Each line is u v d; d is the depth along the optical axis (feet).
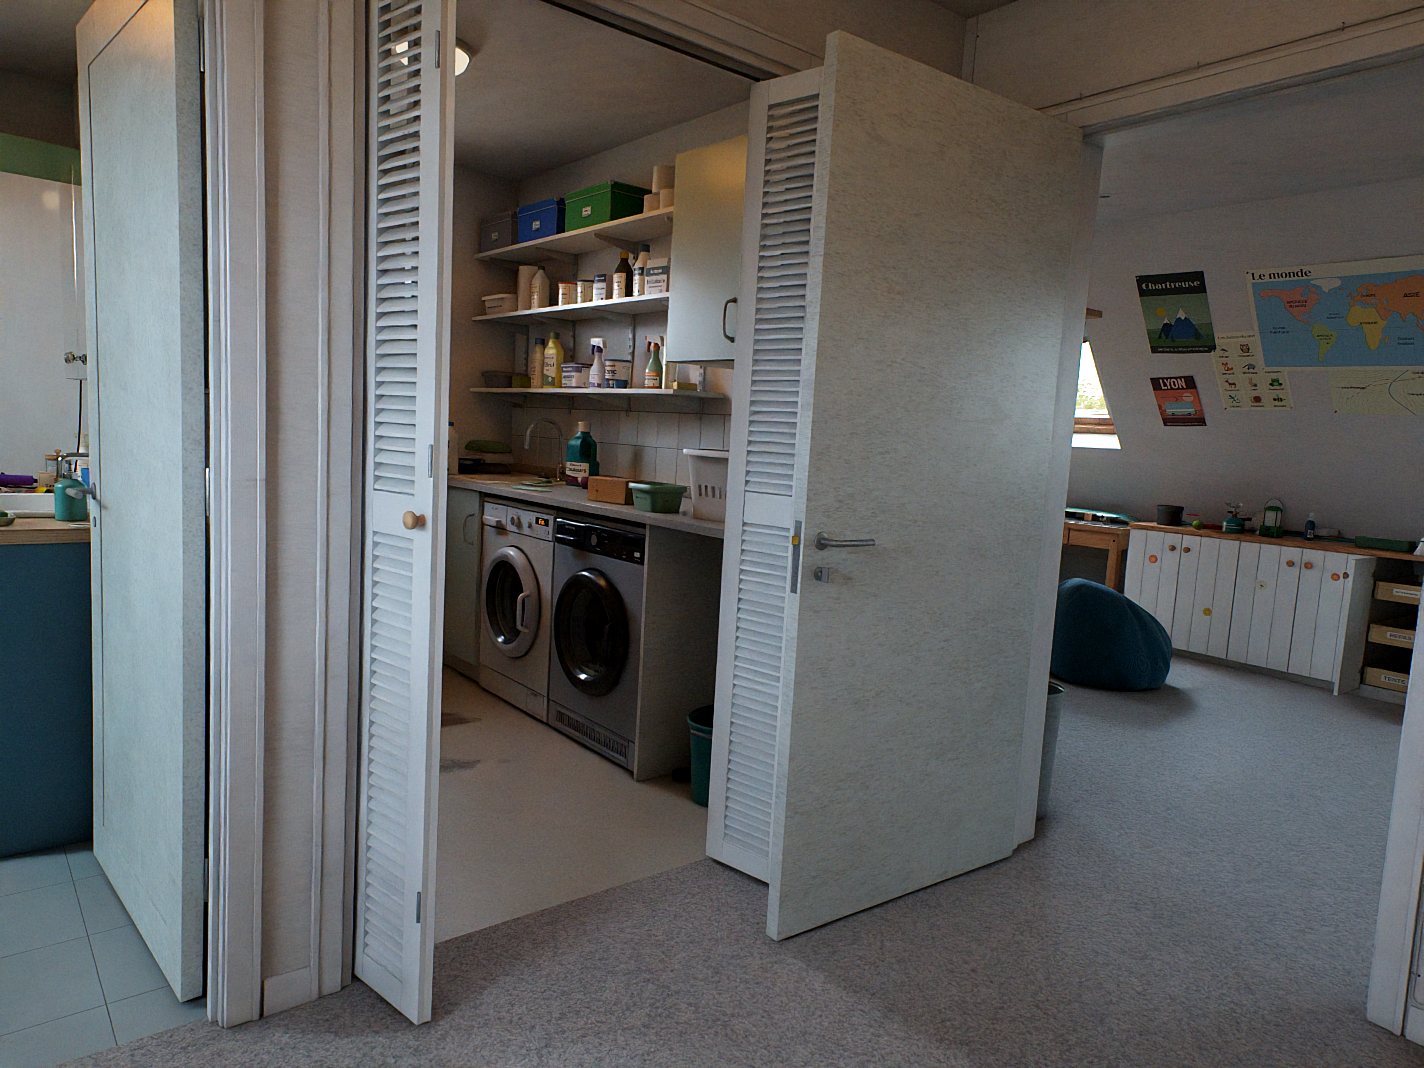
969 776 8.430
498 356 16.417
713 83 11.191
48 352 11.308
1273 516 17.353
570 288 13.982
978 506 8.037
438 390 5.582
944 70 9.080
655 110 12.252
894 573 7.507
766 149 7.789
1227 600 17.665
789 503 7.782
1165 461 19.511
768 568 7.989
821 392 6.797
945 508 7.782
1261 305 16.114
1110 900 8.300
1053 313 8.322
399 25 5.622
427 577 5.707
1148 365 18.318
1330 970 7.420
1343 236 14.629
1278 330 16.195
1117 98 7.992
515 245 14.646
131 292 6.520
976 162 7.476
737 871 8.403
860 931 7.515
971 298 7.647
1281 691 16.201
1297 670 16.805
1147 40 7.843
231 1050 5.780
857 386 7.005
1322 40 6.838
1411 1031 6.602
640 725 10.313
